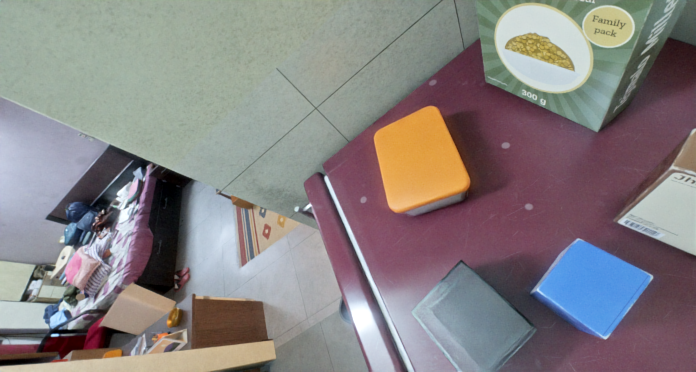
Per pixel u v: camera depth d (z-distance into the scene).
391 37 0.411
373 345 0.327
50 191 3.549
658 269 0.222
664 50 0.292
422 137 0.353
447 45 0.464
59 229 4.030
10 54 0.255
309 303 1.867
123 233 3.130
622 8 0.185
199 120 0.386
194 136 0.401
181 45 0.311
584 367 0.220
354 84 0.447
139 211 3.163
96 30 0.270
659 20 0.186
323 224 0.460
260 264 2.311
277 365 1.780
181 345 1.476
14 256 4.043
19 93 0.280
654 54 0.225
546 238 0.278
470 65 0.437
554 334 0.241
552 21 0.239
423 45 0.445
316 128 0.484
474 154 0.364
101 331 2.404
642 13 0.177
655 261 0.225
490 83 0.399
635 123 0.278
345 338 1.615
